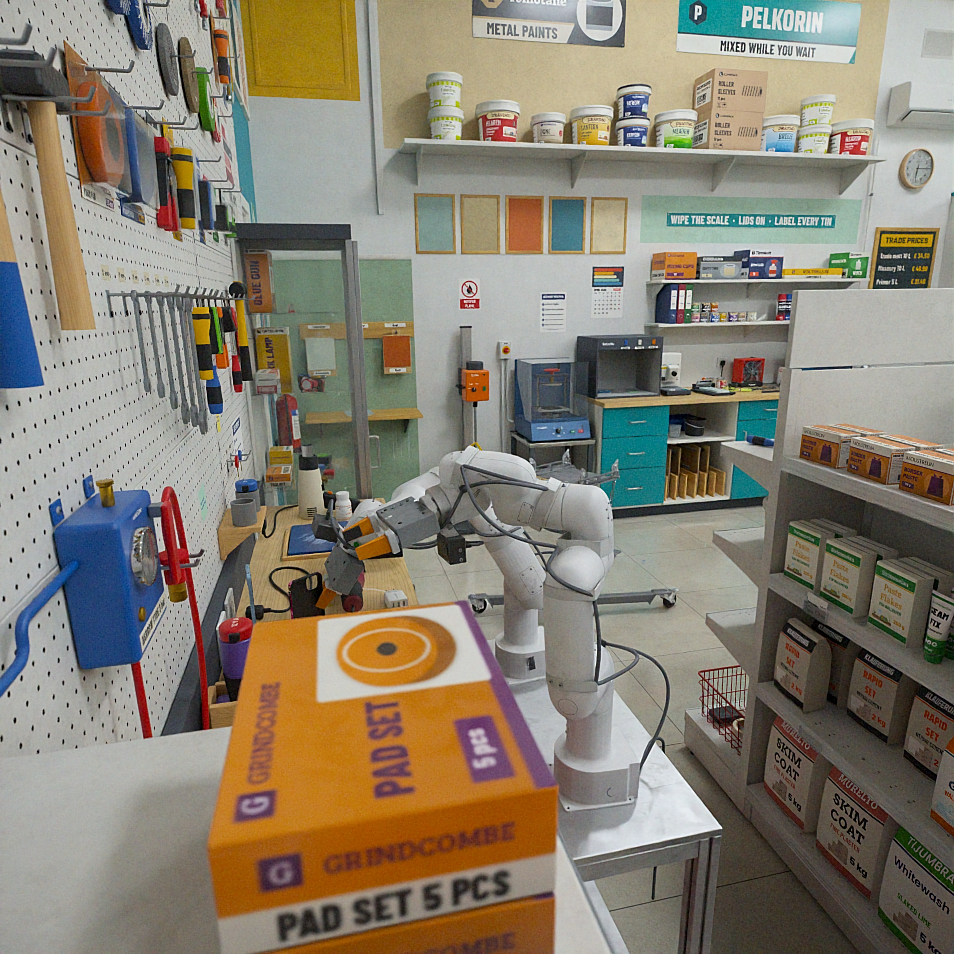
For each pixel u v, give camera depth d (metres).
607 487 4.910
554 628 1.022
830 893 1.737
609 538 1.077
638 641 3.242
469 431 5.057
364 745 0.327
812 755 1.833
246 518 1.593
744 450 2.027
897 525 1.820
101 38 0.950
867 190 5.405
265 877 0.277
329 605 1.620
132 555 0.698
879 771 1.608
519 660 1.546
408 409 4.946
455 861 0.296
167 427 1.167
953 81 5.328
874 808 1.633
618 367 5.274
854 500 1.915
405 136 4.538
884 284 5.644
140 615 0.713
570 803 1.176
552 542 4.582
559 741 1.232
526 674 1.556
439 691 0.371
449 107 4.308
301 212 4.516
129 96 1.079
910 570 1.489
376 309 4.787
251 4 4.146
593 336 5.008
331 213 4.559
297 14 4.218
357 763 0.314
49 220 0.665
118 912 0.376
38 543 0.629
